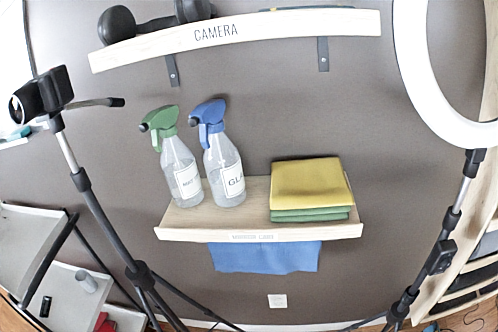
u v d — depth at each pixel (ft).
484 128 0.982
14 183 2.606
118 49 1.013
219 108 1.545
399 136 1.771
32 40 1.524
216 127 1.541
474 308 2.987
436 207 2.104
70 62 1.657
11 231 2.291
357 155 1.897
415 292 1.812
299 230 1.507
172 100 1.797
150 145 2.023
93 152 2.125
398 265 2.615
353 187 2.061
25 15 1.368
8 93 1.794
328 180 1.649
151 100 1.808
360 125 1.764
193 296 3.346
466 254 1.718
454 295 2.075
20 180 2.538
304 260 2.169
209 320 3.811
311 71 1.600
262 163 2.017
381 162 1.908
